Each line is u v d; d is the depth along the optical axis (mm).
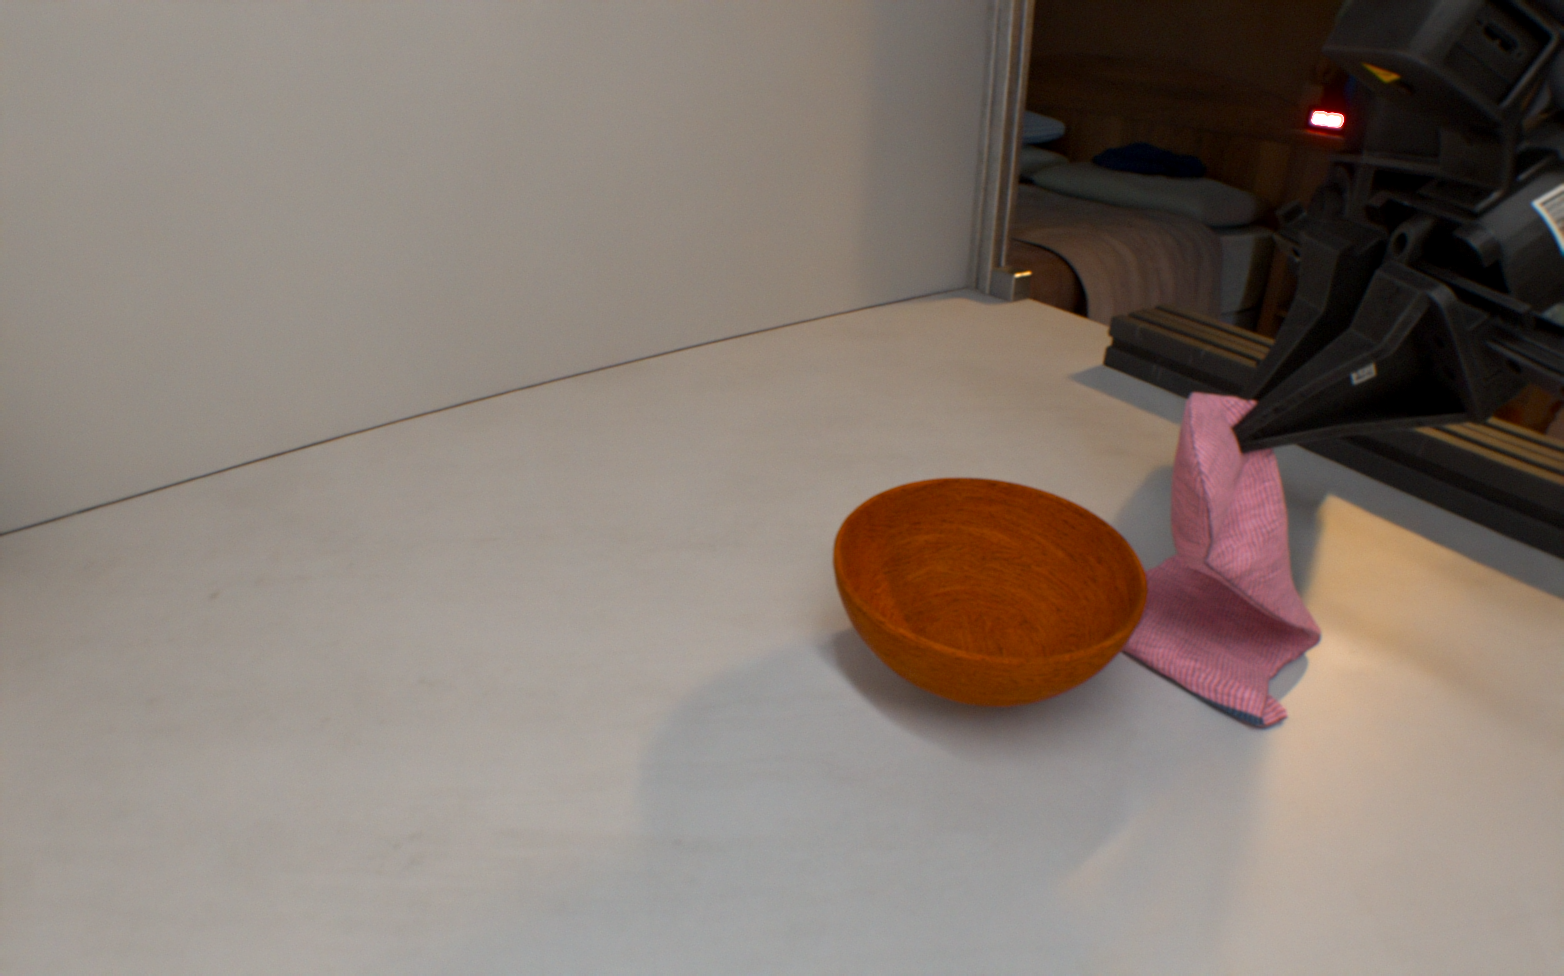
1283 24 2157
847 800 272
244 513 438
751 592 374
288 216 447
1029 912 231
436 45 451
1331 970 205
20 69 341
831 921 232
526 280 552
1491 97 194
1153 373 580
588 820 265
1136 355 594
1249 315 2366
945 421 529
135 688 311
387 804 267
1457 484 421
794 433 515
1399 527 411
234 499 452
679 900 238
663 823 264
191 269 427
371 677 323
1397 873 230
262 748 286
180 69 381
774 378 594
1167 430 518
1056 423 527
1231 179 2359
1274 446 271
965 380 590
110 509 444
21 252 372
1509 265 216
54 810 254
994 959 218
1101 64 2610
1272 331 2264
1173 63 2503
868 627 280
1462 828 243
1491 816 246
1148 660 318
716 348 650
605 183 553
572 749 292
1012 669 254
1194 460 254
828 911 235
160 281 419
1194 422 258
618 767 285
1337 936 214
